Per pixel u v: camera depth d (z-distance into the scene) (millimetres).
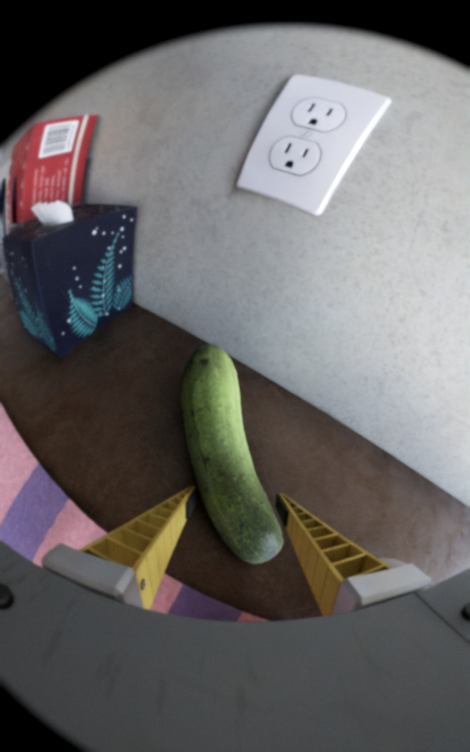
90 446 130
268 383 233
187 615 98
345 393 216
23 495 81
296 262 145
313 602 134
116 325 195
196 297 195
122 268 166
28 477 89
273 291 169
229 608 111
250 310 189
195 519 140
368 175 81
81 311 146
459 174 54
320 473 199
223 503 120
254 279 166
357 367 191
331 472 204
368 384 199
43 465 103
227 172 100
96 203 123
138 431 154
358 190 92
